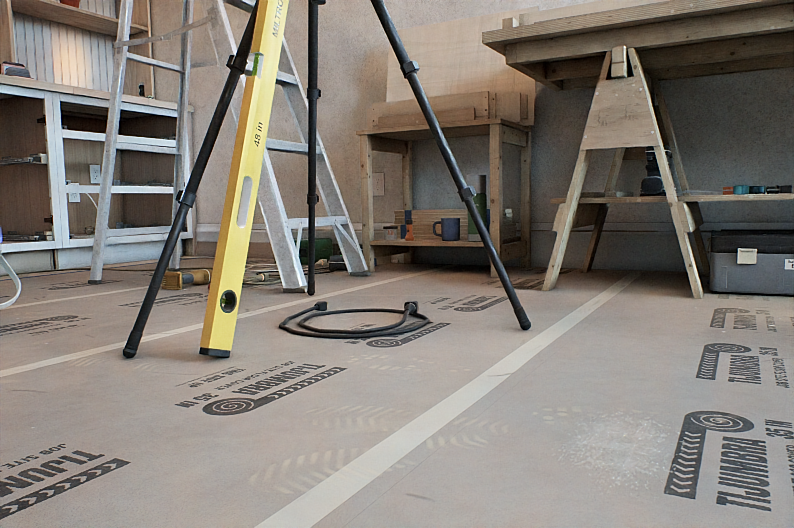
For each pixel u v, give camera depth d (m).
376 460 0.741
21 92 2.909
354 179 3.280
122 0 2.436
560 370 1.116
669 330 1.433
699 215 2.329
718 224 2.473
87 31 3.840
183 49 2.789
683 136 2.510
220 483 0.689
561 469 0.707
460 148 2.977
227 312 1.252
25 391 1.053
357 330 1.458
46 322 1.695
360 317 1.674
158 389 1.049
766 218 2.397
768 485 0.658
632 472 0.696
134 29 3.840
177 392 1.030
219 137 3.709
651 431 0.816
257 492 0.665
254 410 0.932
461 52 2.826
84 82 3.832
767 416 0.863
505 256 2.555
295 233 3.482
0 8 3.168
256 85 1.308
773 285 1.876
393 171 3.163
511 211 2.730
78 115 3.740
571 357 1.206
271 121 3.510
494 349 1.283
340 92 3.273
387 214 3.203
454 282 2.357
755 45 2.045
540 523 0.590
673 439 0.788
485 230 1.465
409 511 0.618
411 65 1.466
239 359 1.243
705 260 2.364
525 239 2.799
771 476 0.679
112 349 1.353
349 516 0.610
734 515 0.598
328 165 2.610
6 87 2.850
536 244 2.827
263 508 0.630
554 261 2.066
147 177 3.954
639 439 0.789
